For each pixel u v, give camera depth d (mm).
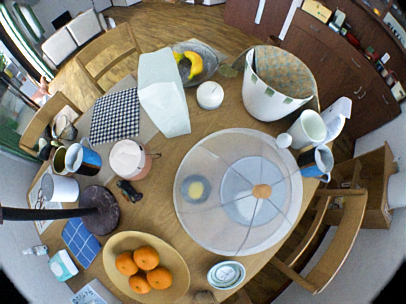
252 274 234
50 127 1180
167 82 193
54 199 209
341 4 463
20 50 635
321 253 593
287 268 286
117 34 604
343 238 210
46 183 212
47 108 379
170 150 368
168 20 2041
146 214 303
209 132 388
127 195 299
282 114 320
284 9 1106
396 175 219
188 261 257
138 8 2605
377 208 263
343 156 1047
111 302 148
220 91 374
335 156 1051
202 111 414
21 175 397
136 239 267
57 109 430
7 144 282
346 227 229
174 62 242
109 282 203
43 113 371
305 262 652
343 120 243
